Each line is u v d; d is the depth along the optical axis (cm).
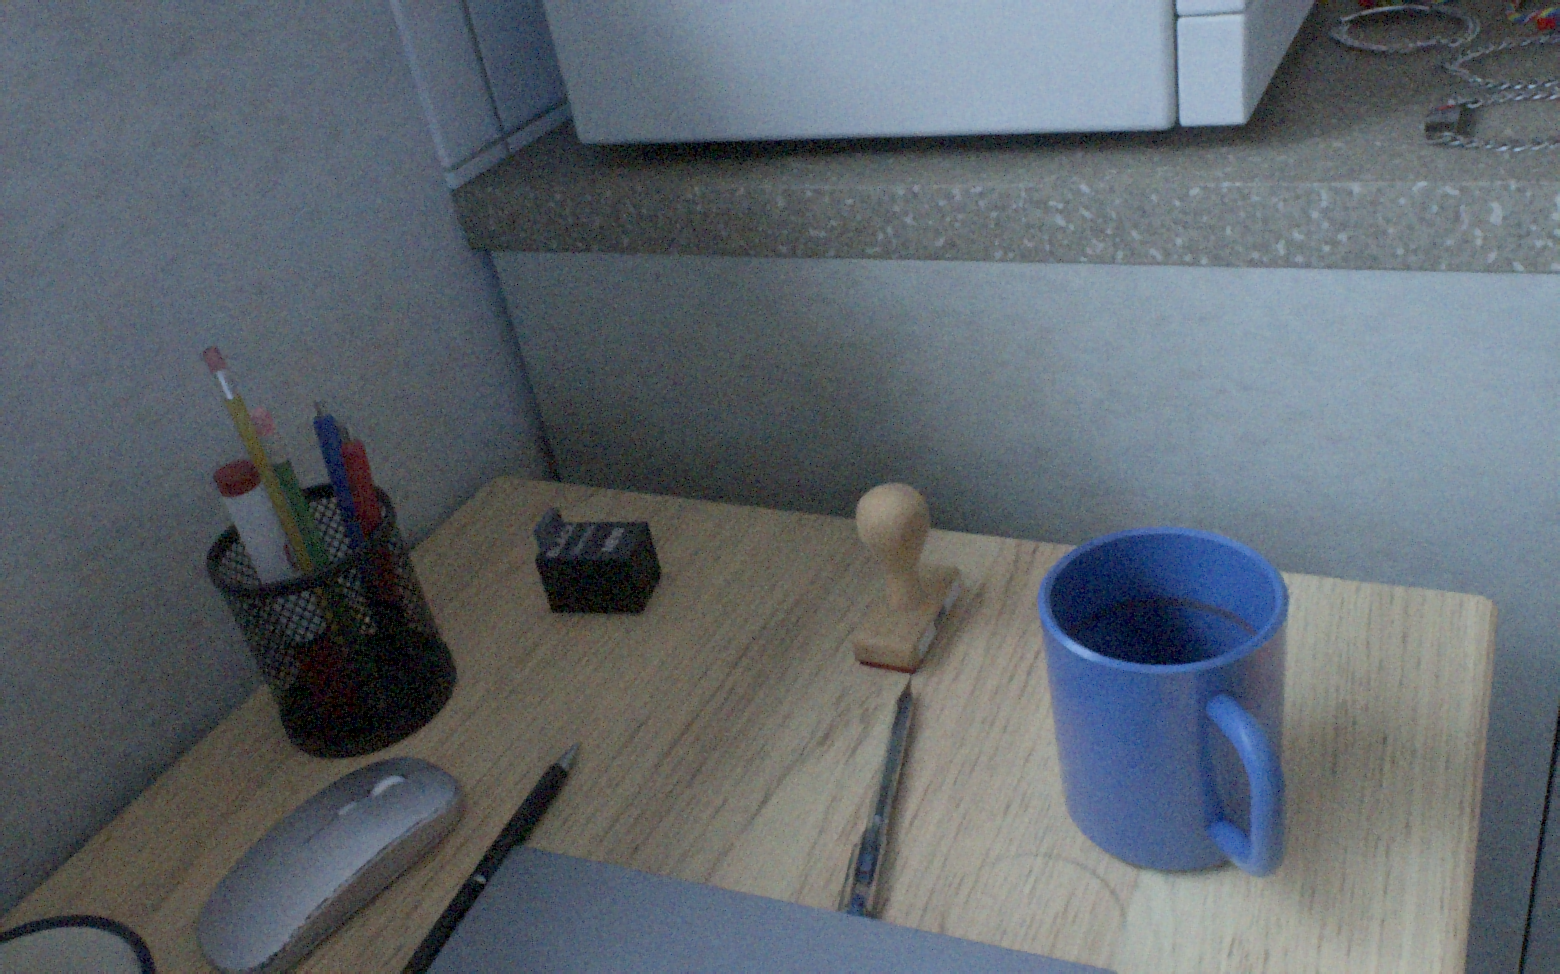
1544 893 69.6
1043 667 57.3
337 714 61.6
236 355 65.6
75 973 42.1
